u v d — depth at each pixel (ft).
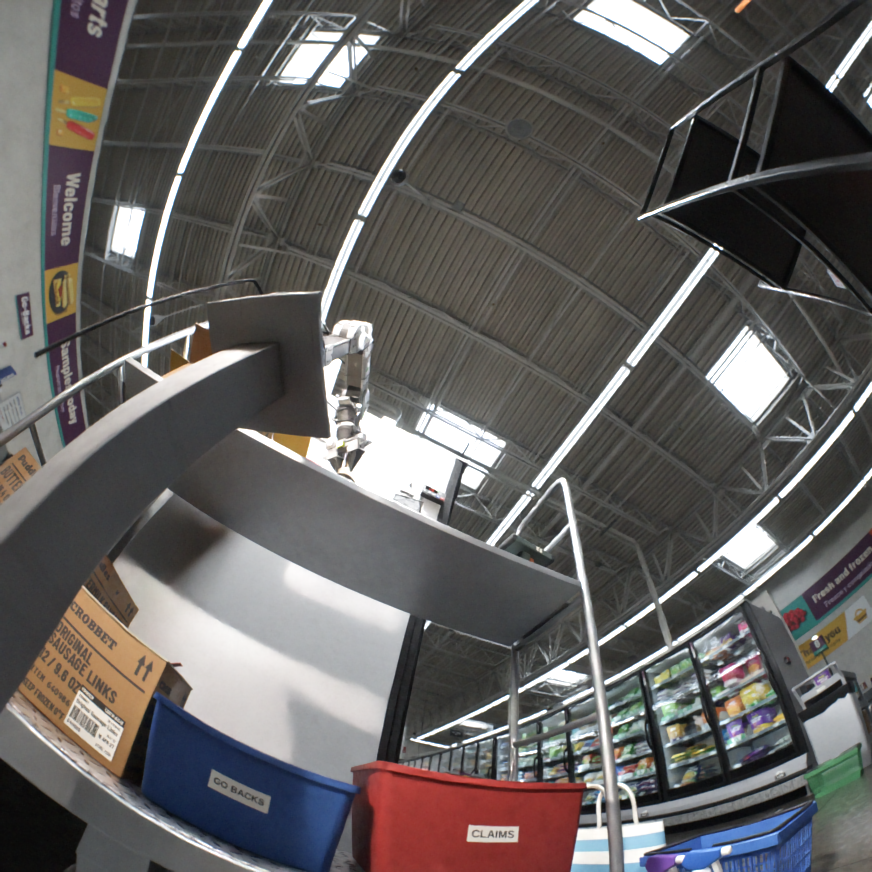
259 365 1.390
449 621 3.208
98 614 0.746
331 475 2.238
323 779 0.988
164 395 0.847
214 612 2.272
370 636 3.132
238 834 0.550
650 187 1.822
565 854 1.141
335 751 2.080
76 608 0.636
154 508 2.466
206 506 2.432
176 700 1.015
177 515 2.575
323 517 2.439
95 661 0.592
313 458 4.451
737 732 7.197
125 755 0.436
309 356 1.573
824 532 21.906
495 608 3.045
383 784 1.123
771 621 9.659
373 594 2.998
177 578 2.193
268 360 1.456
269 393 1.535
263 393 1.480
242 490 2.305
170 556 2.263
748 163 1.328
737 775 6.201
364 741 2.293
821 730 4.609
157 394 0.849
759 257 1.777
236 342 1.483
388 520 2.433
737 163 0.828
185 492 2.343
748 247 1.749
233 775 0.755
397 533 2.508
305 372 1.625
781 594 23.623
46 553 0.288
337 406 3.159
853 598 16.984
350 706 2.476
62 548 0.358
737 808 5.084
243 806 0.674
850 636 15.802
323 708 2.319
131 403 0.766
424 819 1.063
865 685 9.616
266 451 2.088
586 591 2.843
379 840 0.899
